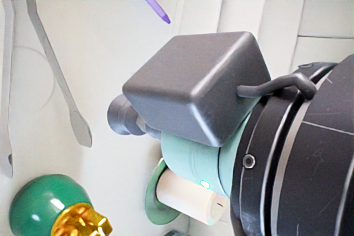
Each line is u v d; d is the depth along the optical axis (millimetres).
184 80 84
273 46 471
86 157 375
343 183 55
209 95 80
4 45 269
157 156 486
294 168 62
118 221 448
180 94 80
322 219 57
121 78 391
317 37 452
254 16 430
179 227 591
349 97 61
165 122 98
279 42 465
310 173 59
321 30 446
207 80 80
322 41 446
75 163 364
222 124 85
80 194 316
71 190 313
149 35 413
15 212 298
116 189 429
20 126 302
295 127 68
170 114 90
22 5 278
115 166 418
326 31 442
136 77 100
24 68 292
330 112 61
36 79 304
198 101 78
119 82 390
